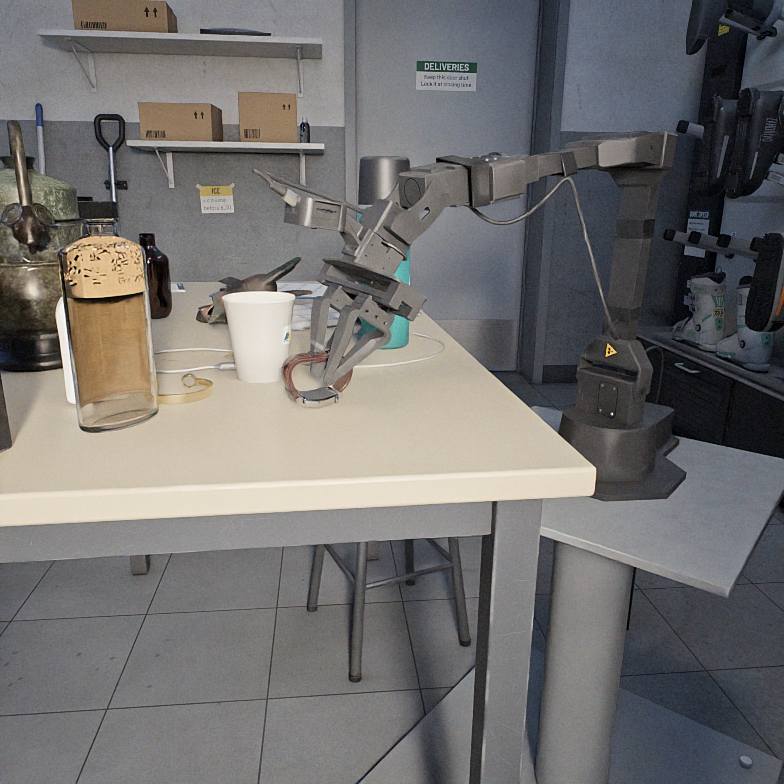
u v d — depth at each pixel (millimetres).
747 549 739
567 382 3539
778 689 1335
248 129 2799
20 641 1455
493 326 3664
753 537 765
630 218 864
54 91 2922
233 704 1281
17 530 508
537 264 3379
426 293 3578
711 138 2217
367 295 625
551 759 1051
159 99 2973
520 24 3261
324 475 497
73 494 466
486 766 621
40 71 2896
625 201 868
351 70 3007
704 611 1586
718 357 2544
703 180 2251
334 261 676
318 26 2957
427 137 3361
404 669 1381
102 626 1508
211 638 1471
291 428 597
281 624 1521
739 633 1507
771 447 2121
